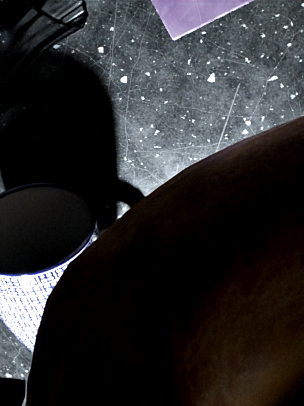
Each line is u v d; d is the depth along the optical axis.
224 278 0.144
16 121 0.440
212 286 0.143
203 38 0.380
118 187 0.449
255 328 0.146
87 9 0.387
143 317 0.143
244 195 0.148
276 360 0.151
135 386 0.140
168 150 0.425
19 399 0.161
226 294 0.144
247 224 0.146
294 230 0.146
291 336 0.151
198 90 0.398
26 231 0.472
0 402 0.152
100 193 0.455
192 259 0.145
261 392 0.153
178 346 0.142
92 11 0.387
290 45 0.371
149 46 0.390
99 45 0.397
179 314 0.142
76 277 0.152
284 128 0.161
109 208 0.460
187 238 0.146
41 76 0.417
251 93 0.391
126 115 0.418
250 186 0.149
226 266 0.144
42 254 0.487
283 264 0.146
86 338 0.144
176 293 0.143
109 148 0.434
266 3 0.362
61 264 0.392
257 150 0.156
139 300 0.144
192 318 0.142
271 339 0.148
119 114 0.419
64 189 0.445
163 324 0.142
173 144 0.422
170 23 0.353
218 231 0.146
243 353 0.146
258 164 0.153
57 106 0.426
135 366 0.141
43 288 0.397
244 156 0.156
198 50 0.385
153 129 0.419
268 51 0.376
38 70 0.416
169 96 0.405
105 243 0.154
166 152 0.426
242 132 0.406
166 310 0.143
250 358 0.147
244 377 0.147
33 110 0.432
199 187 0.152
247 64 0.383
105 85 0.411
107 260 0.150
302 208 0.147
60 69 0.412
